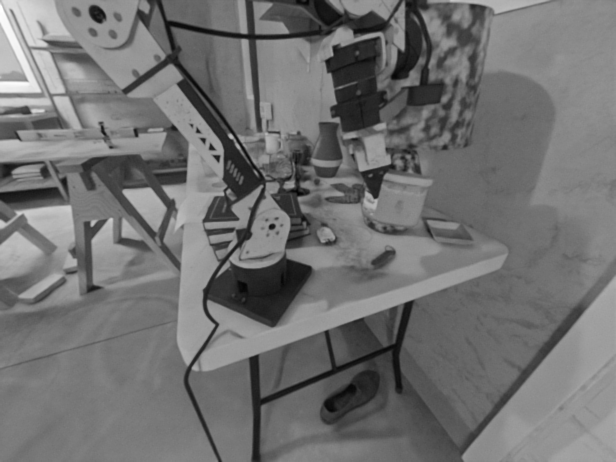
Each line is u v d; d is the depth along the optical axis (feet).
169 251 4.983
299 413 2.950
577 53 1.342
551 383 1.702
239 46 9.597
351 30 0.930
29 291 4.501
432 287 1.559
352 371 3.397
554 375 1.677
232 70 10.050
